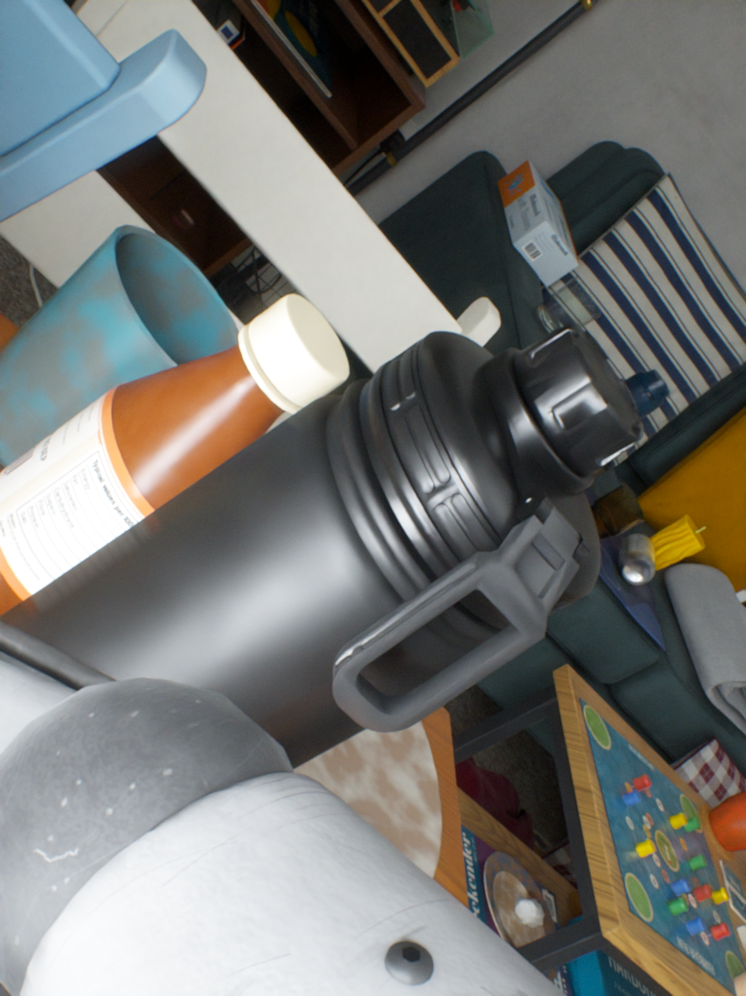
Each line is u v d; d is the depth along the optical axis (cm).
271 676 28.8
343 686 26.9
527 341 211.9
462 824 207.5
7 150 54.4
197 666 29.1
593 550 29.4
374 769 65.8
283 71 255.5
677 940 177.7
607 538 247.1
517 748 282.8
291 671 28.6
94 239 96.8
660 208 246.2
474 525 26.5
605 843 174.7
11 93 51.6
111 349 50.3
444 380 27.2
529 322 216.7
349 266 105.0
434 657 28.5
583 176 259.3
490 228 239.7
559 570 26.7
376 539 27.5
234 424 42.6
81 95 50.2
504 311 218.8
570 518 28.1
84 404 51.7
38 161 52.5
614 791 186.7
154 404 43.3
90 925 7.2
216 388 42.5
